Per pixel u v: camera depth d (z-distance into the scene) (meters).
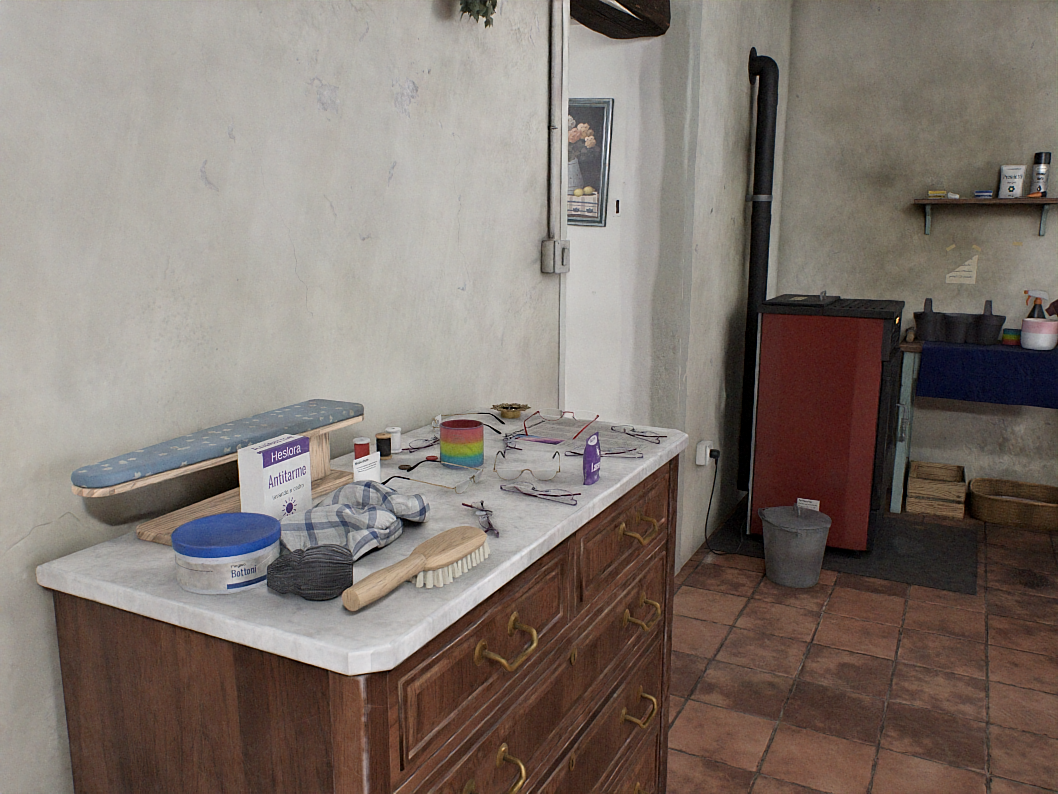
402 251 1.681
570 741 1.368
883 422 3.320
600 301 3.124
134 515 1.185
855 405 3.323
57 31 1.025
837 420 3.361
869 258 4.257
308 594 0.930
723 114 3.309
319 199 1.457
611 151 3.013
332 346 1.521
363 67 1.524
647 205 3.007
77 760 1.097
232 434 1.190
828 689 2.488
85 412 1.105
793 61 4.262
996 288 4.034
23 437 1.033
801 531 3.101
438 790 1.000
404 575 0.940
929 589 3.175
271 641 0.879
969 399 3.761
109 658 1.031
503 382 2.099
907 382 3.894
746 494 4.280
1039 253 3.933
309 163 1.427
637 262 3.052
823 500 3.438
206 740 0.975
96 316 1.106
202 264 1.250
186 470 1.091
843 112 4.199
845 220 4.277
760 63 3.578
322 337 1.496
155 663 0.993
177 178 1.197
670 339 3.078
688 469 3.323
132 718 1.030
